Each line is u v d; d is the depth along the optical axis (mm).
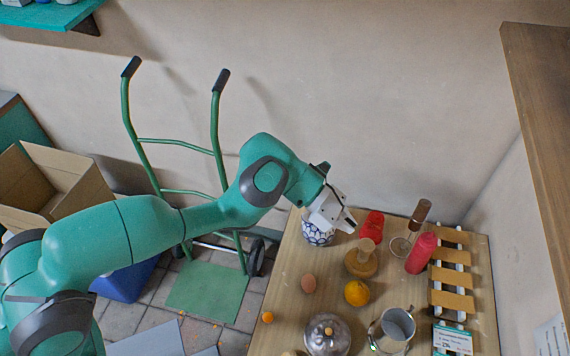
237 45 1135
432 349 953
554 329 751
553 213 381
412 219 1023
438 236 1135
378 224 1094
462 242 1119
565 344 709
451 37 944
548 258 829
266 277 1898
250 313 1780
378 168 1375
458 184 1327
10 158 1500
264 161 709
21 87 1587
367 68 1075
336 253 1151
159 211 589
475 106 1074
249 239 2047
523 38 604
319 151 1391
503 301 1000
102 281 1619
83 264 526
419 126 1181
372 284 1083
